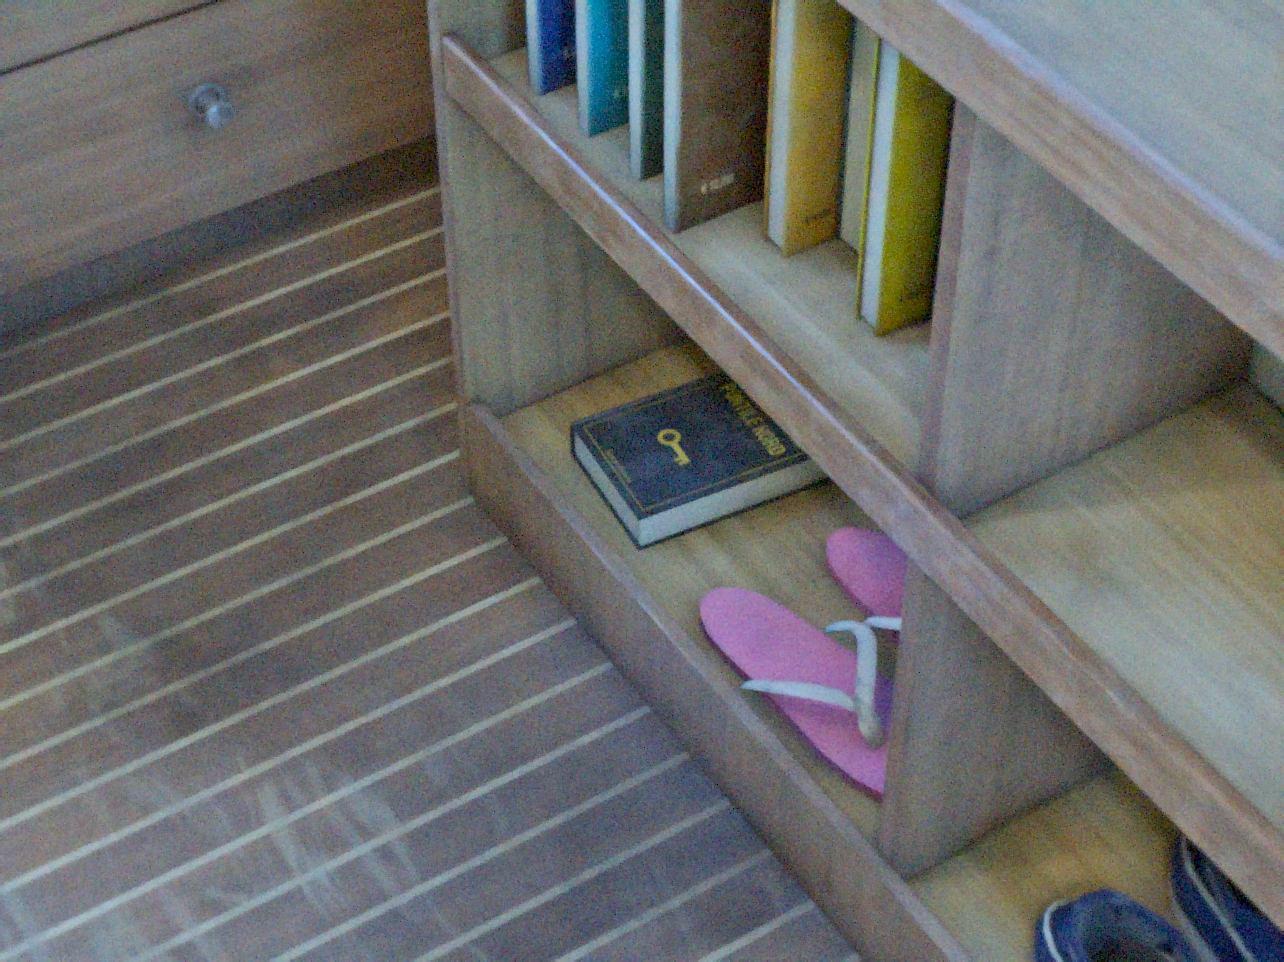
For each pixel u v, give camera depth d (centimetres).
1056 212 139.7
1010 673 168.4
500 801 193.1
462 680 201.8
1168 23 127.7
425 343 231.0
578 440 207.1
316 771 195.2
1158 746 136.5
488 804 192.9
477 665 203.0
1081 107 118.5
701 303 163.6
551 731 198.1
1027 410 150.2
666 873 188.3
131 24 217.0
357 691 201.0
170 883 187.6
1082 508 153.8
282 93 230.6
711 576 199.2
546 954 183.1
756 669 190.4
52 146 220.1
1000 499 154.3
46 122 218.2
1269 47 126.2
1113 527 152.6
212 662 203.2
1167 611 147.7
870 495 153.8
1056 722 176.3
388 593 208.6
